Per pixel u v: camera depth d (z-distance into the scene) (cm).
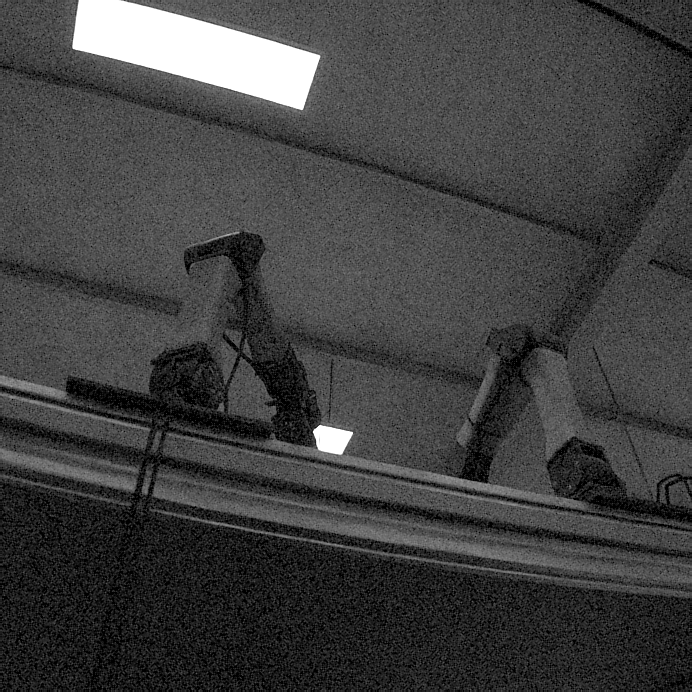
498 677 87.7
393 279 474.1
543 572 59.9
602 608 72.7
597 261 452.5
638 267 418.6
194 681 88.5
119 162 413.3
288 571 64.8
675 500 653.2
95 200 427.4
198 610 71.6
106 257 458.6
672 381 546.3
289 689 90.0
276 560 63.3
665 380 545.3
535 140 410.7
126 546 39.4
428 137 410.8
